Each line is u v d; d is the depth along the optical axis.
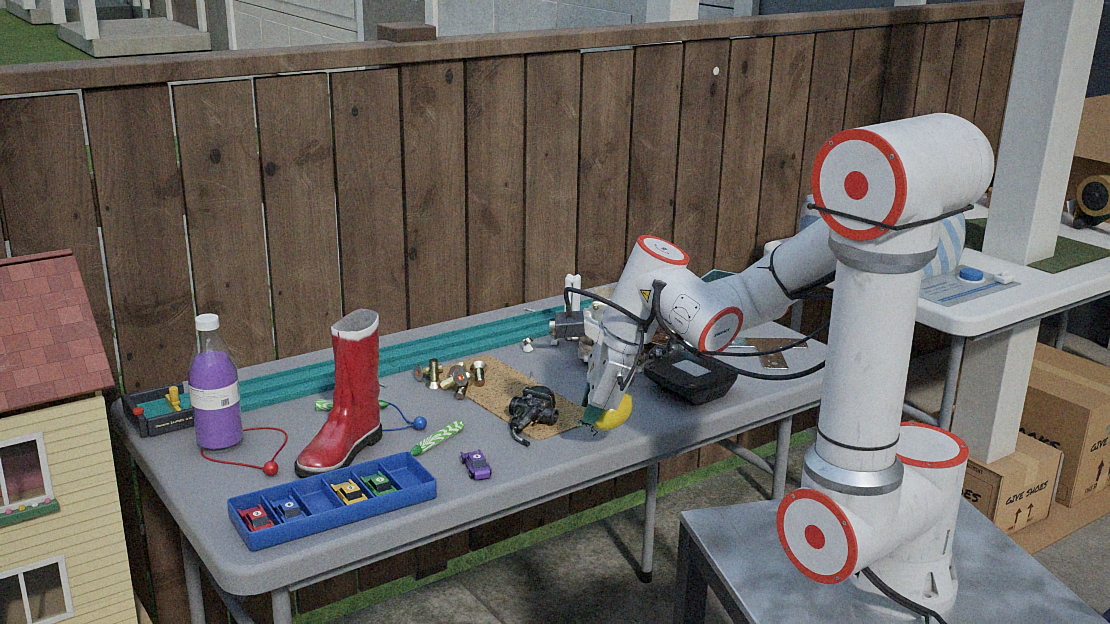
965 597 1.421
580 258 2.539
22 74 1.728
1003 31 3.213
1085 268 2.546
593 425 1.636
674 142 2.596
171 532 2.148
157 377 2.030
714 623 2.460
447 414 1.781
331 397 1.831
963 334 2.247
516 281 2.451
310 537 1.440
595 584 2.588
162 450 1.650
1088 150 2.816
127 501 2.074
